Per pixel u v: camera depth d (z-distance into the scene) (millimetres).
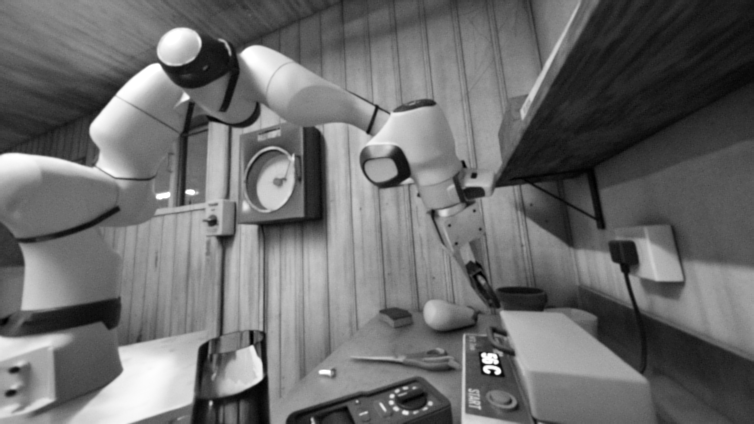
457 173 400
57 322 387
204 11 1135
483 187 382
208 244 1248
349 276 952
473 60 881
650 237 369
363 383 421
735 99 266
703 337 323
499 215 792
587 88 242
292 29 1218
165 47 403
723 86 253
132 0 1067
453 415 333
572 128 335
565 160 486
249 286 1122
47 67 1408
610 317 532
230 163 1261
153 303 1345
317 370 475
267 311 1070
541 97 262
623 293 500
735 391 286
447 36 927
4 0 1035
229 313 1145
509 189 791
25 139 2211
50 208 378
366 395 313
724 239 293
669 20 167
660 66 215
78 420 329
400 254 892
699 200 318
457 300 806
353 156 1009
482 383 276
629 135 373
